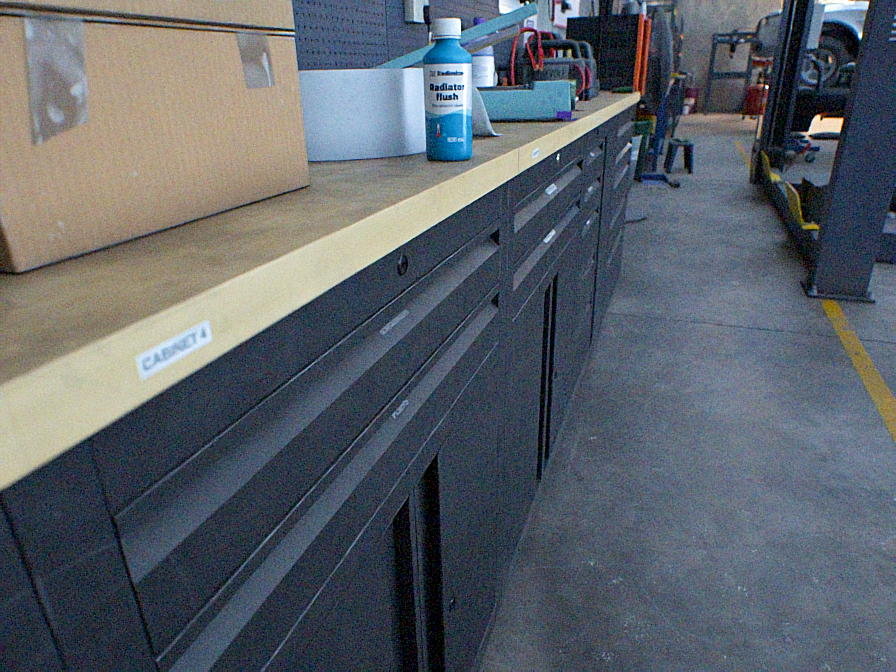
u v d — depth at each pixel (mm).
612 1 5316
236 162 523
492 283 922
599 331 2615
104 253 405
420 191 593
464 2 2237
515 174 912
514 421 1190
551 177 1255
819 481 1648
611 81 3018
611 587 1327
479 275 853
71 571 287
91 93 391
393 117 824
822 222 2926
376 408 585
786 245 3809
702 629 1223
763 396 2078
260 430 438
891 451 1768
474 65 1756
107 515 303
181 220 475
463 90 758
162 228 458
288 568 471
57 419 254
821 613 1252
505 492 1187
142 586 331
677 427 1911
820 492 1606
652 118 8823
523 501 1385
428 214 610
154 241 432
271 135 563
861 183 2739
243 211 523
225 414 378
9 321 293
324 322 476
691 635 1210
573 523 1517
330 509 530
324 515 522
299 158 609
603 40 2971
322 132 803
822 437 1842
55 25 364
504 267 976
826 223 2848
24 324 289
